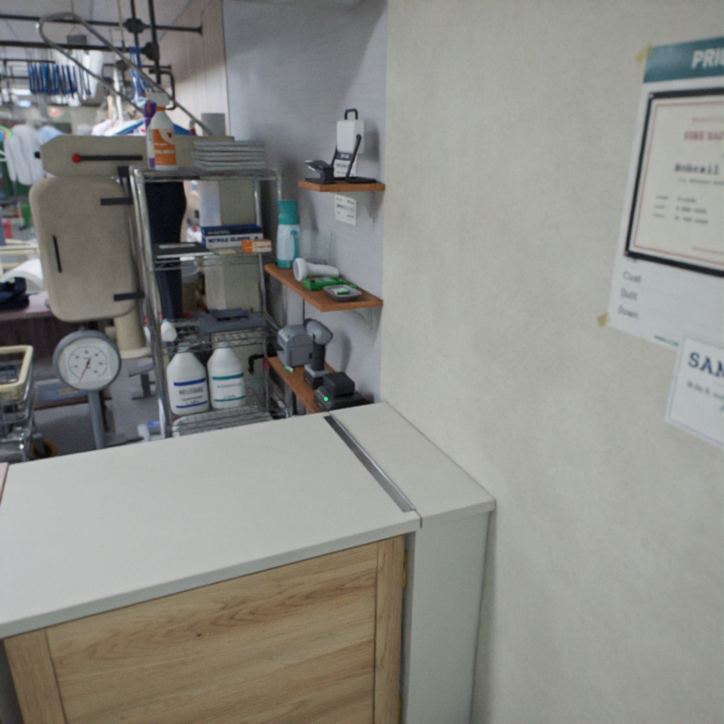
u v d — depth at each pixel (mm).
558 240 1121
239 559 1212
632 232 953
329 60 2011
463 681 1625
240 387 2684
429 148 1499
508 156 1222
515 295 1260
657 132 888
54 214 2552
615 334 1023
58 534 1283
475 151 1323
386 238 1789
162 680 1288
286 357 2361
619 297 1001
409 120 1572
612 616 1119
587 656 1198
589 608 1174
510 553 1402
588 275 1063
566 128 1065
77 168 2597
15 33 5372
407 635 1511
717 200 816
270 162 2820
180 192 2828
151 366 4113
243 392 2705
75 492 1434
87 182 2576
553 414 1198
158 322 2372
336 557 1356
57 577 1159
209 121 3080
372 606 1457
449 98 1389
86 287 2699
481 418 1441
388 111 1673
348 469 1542
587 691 1212
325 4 1757
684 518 943
